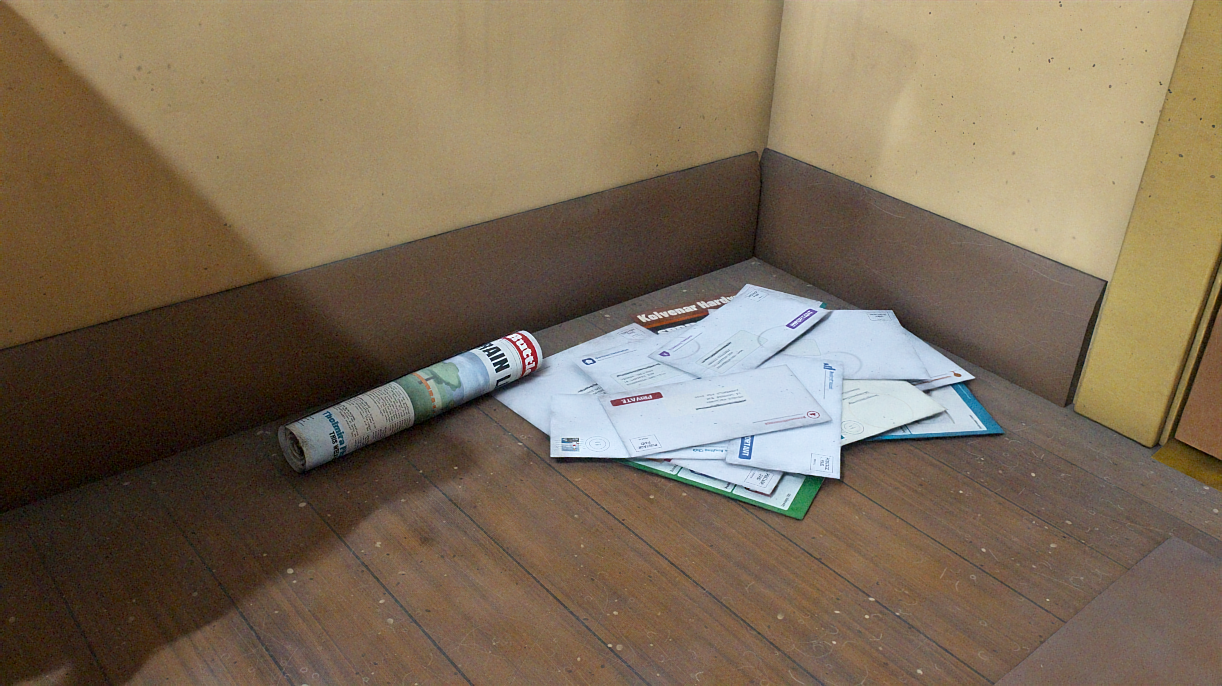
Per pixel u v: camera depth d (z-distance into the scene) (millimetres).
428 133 1137
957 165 1256
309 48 1018
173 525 990
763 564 972
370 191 1121
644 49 1274
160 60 939
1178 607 934
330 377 1162
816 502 1053
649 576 953
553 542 988
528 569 956
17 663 842
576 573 953
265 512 1010
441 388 1127
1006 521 1038
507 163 1217
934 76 1247
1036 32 1137
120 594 911
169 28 933
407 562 958
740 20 1352
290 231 1083
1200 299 1065
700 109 1372
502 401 1184
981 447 1144
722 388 1185
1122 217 1121
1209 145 1017
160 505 1014
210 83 974
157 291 1022
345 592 923
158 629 878
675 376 1217
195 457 1080
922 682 858
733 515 1031
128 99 935
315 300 1115
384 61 1072
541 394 1195
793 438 1117
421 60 1097
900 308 1357
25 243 930
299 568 946
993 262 1238
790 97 1423
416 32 1080
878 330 1318
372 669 850
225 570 941
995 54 1180
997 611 931
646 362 1242
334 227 1112
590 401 1164
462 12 1104
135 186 969
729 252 1493
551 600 923
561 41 1195
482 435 1131
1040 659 875
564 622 901
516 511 1025
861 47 1314
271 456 1086
